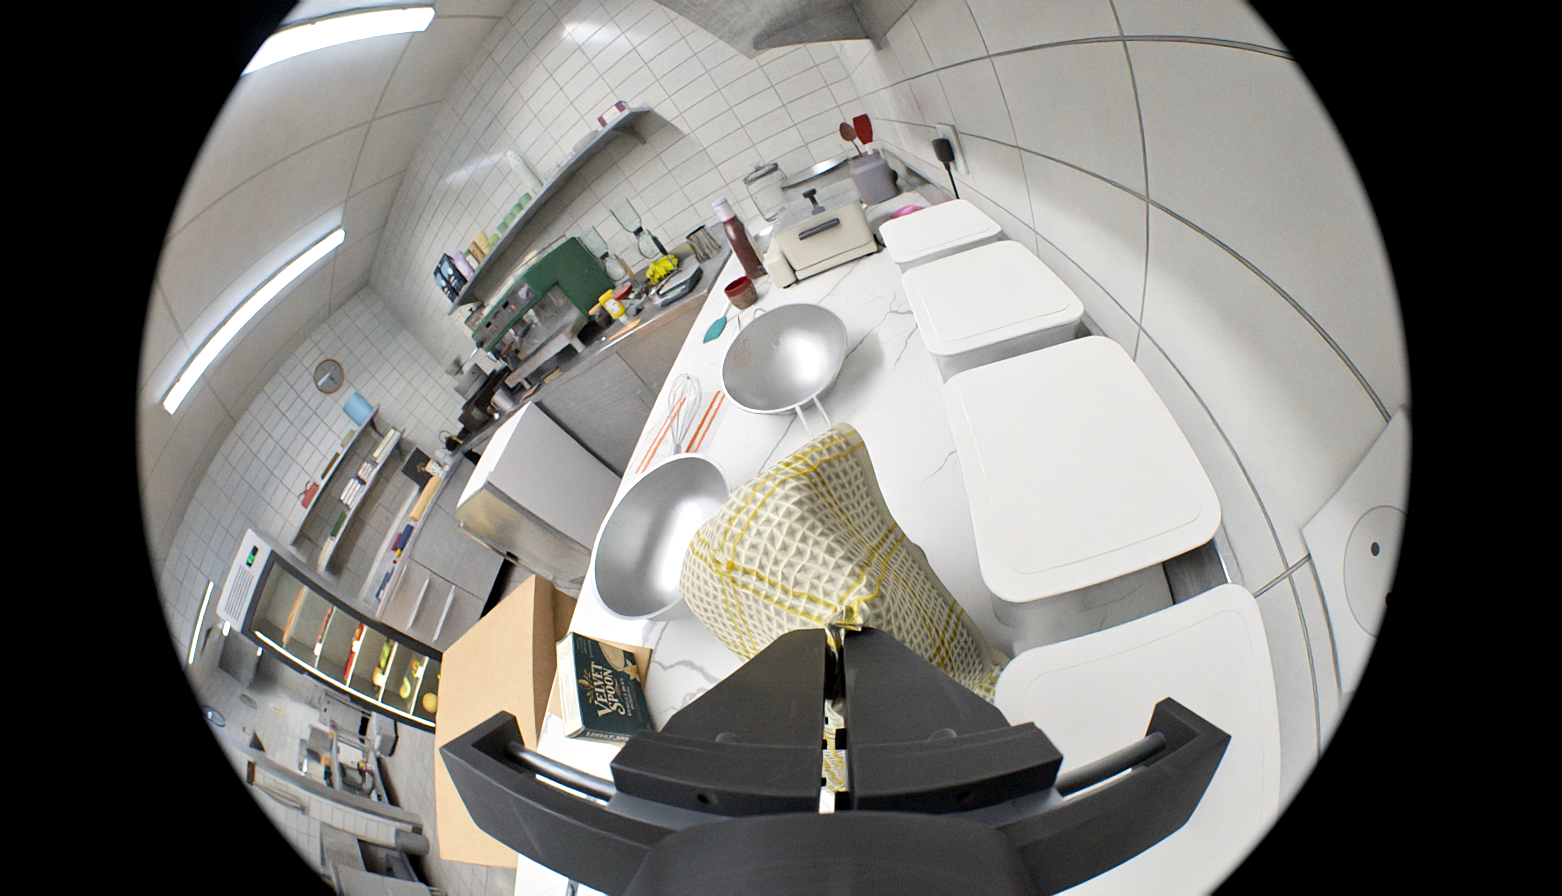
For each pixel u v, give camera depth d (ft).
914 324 1.660
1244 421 0.293
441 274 5.459
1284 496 0.194
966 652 0.511
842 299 2.149
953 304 0.922
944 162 1.482
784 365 1.841
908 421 1.314
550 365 6.071
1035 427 0.582
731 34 1.229
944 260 1.098
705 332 2.870
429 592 5.392
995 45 0.560
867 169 2.870
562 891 0.491
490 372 7.561
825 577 0.419
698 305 3.848
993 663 0.651
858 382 1.590
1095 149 0.474
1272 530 0.217
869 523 0.585
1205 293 0.333
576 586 6.154
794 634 0.374
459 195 4.602
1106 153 0.445
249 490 2.450
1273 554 0.206
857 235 2.260
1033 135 0.700
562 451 5.643
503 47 2.692
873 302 1.961
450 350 7.733
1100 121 0.400
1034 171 0.817
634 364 4.654
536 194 4.186
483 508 4.176
